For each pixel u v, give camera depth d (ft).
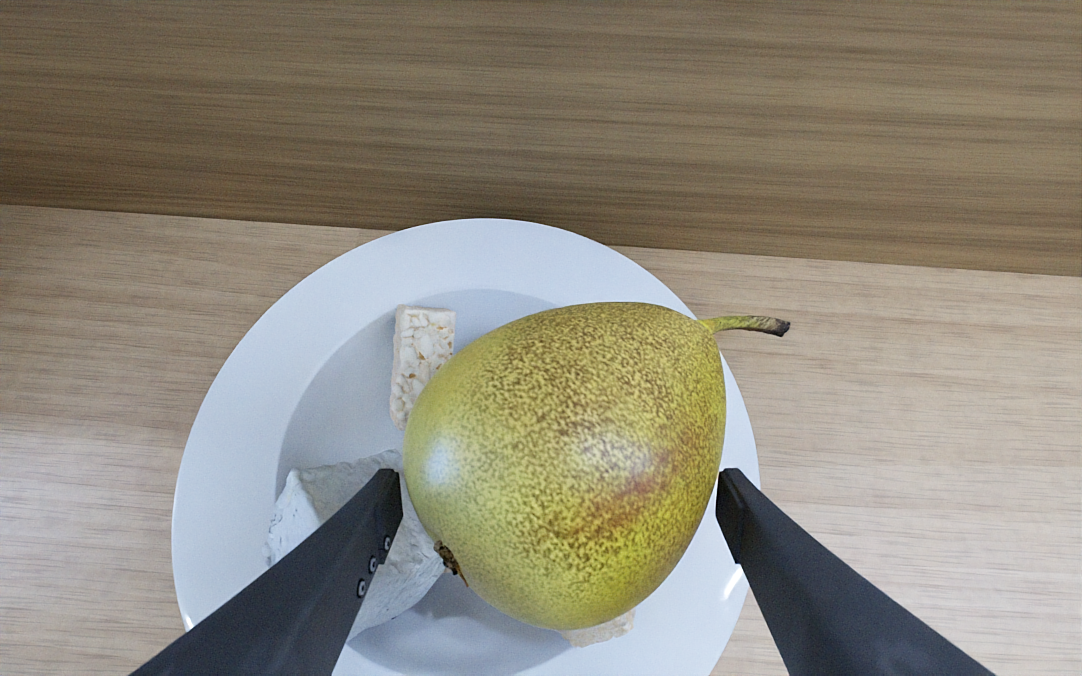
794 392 0.892
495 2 0.603
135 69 0.729
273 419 0.767
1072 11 0.561
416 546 0.632
